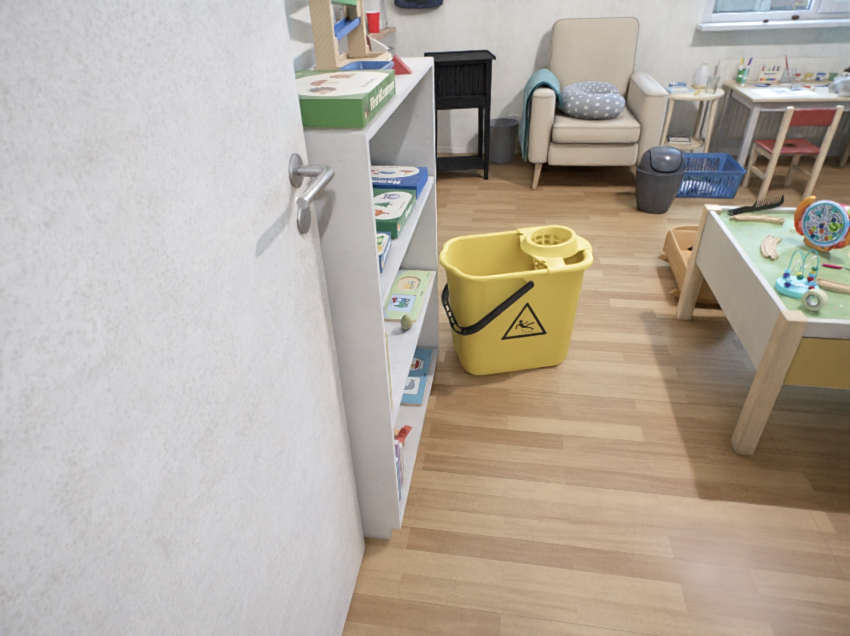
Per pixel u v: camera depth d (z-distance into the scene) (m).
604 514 1.491
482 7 3.737
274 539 0.824
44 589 0.406
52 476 0.406
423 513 1.511
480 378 1.986
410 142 1.633
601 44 3.553
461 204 3.393
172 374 0.545
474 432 1.762
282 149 0.772
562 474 1.609
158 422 0.527
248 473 0.724
